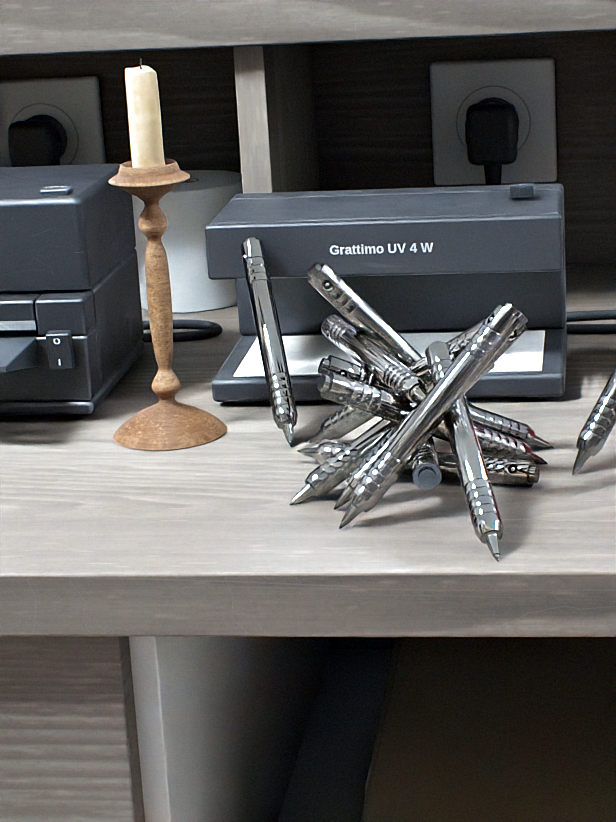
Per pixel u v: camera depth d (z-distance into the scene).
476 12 1.115
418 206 1.076
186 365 1.161
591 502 0.893
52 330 1.043
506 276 1.123
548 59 1.321
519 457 0.936
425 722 1.175
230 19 1.134
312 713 1.347
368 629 0.833
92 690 0.877
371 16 1.123
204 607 0.840
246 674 1.112
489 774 1.107
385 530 0.873
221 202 1.276
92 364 1.057
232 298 1.296
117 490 0.947
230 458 0.985
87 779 0.890
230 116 1.369
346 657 1.434
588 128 1.339
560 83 1.332
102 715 0.880
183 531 0.887
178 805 0.930
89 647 0.871
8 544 0.883
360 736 1.309
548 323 1.127
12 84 1.373
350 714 1.342
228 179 1.298
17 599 0.851
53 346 1.042
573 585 0.816
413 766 1.121
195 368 1.154
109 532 0.891
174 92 1.369
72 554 0.866
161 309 1.006
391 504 0.906
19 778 0.895
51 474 0.977
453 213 1.052
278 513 0.903
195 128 1.374
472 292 1.128
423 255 1.046
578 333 1.178
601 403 0.931
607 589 0.814
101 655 0.871
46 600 0.849
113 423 1.055
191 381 1.127
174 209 1.269
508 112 1.301
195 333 1.215
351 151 1.365
